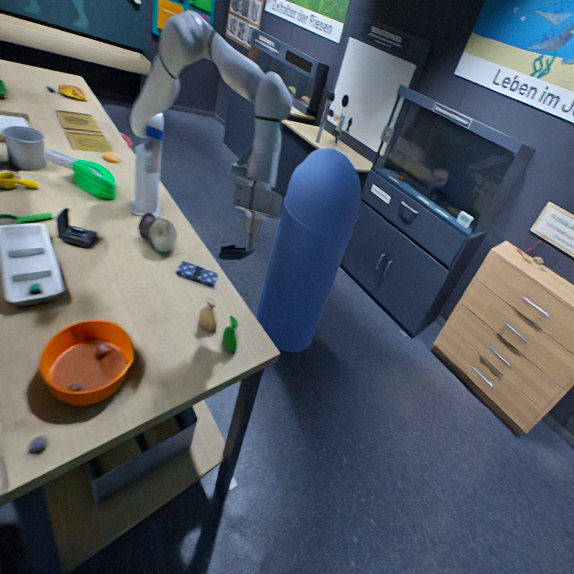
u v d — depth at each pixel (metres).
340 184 1.620
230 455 1.212
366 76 3.230
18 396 0.654
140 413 0.715
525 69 2.307
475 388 2.479
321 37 3.618
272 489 1.447
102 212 1.197
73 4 3.685
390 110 3.091
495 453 2.098
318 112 3.806
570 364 1.982
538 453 2.245
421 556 1.464
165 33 0.802
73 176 1.303
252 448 1.552
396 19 2.957
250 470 1.474
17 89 1.842
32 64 3.718
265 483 1.455
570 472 2.219
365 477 1.650
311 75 3.560
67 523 0.949
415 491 1.693
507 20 2.344
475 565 1.521
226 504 1.340
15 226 0.948
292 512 1.407
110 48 4.092
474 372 2.422
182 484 1.127
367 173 3.085
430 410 2.176
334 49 3.511
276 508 1.396
